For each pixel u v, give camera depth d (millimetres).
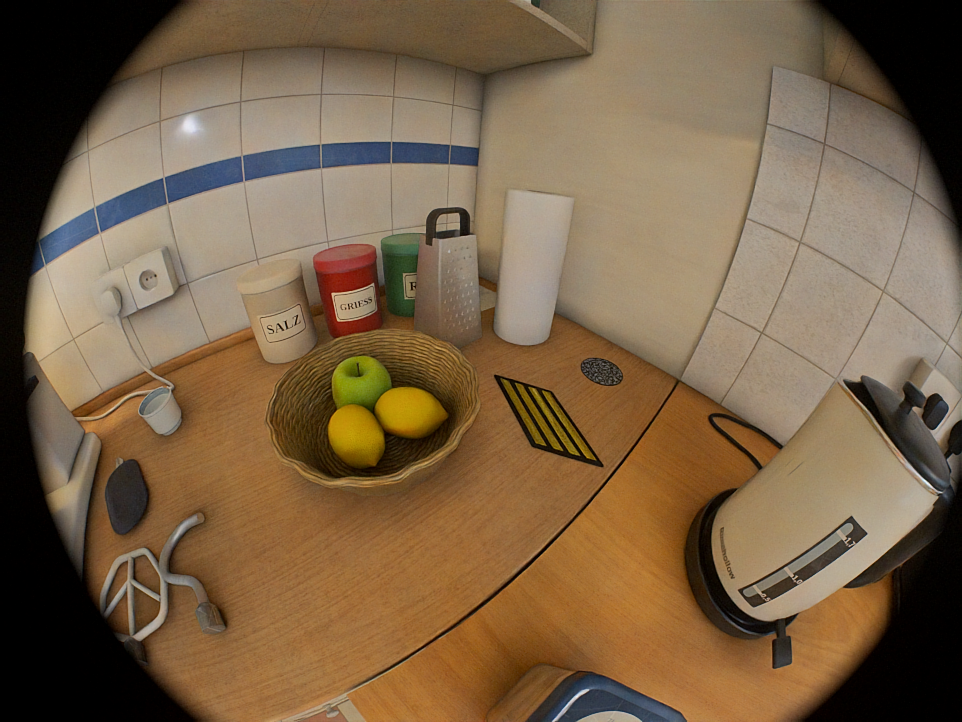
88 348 171
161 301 285
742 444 335
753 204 272
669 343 462
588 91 373
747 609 127
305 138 355
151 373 276
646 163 371
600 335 571
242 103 238
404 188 550
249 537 180
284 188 380
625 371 470
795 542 108
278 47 213
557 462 312
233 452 251
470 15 235
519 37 300
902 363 142
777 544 122
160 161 184
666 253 411
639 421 373
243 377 359
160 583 91
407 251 480
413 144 504
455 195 646
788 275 268
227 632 98
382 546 212
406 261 491
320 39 235
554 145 475
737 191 286
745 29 139
